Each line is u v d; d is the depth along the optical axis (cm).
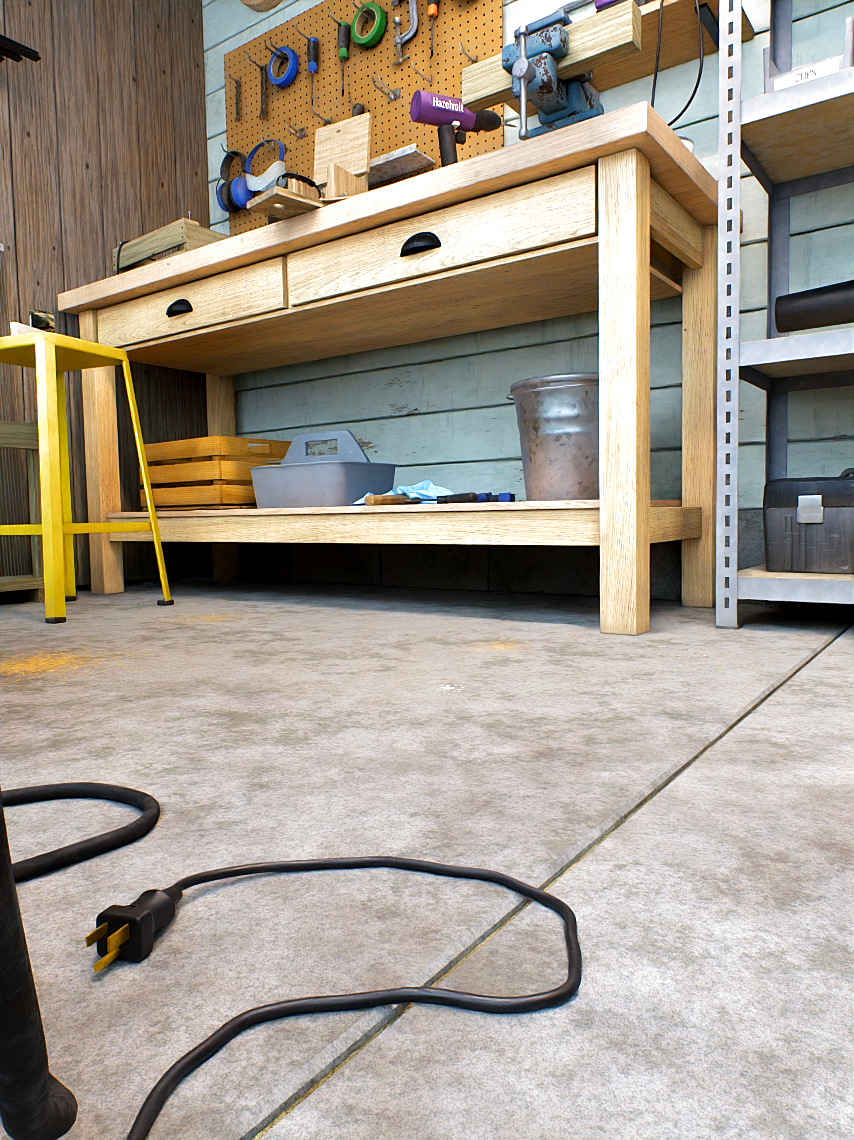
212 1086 31.7
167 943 42.3
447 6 219.5
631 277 138.0
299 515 192.2
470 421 226.8
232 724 86.7
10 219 228.6
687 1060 32.6
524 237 150.8
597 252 149.6
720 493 146.4
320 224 173.4
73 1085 31.9
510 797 63.0
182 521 218.9
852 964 39.2
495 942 41.9
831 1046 33.3
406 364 239.6
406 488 208.5
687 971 38.9
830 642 135.1
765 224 177.8
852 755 72.0
